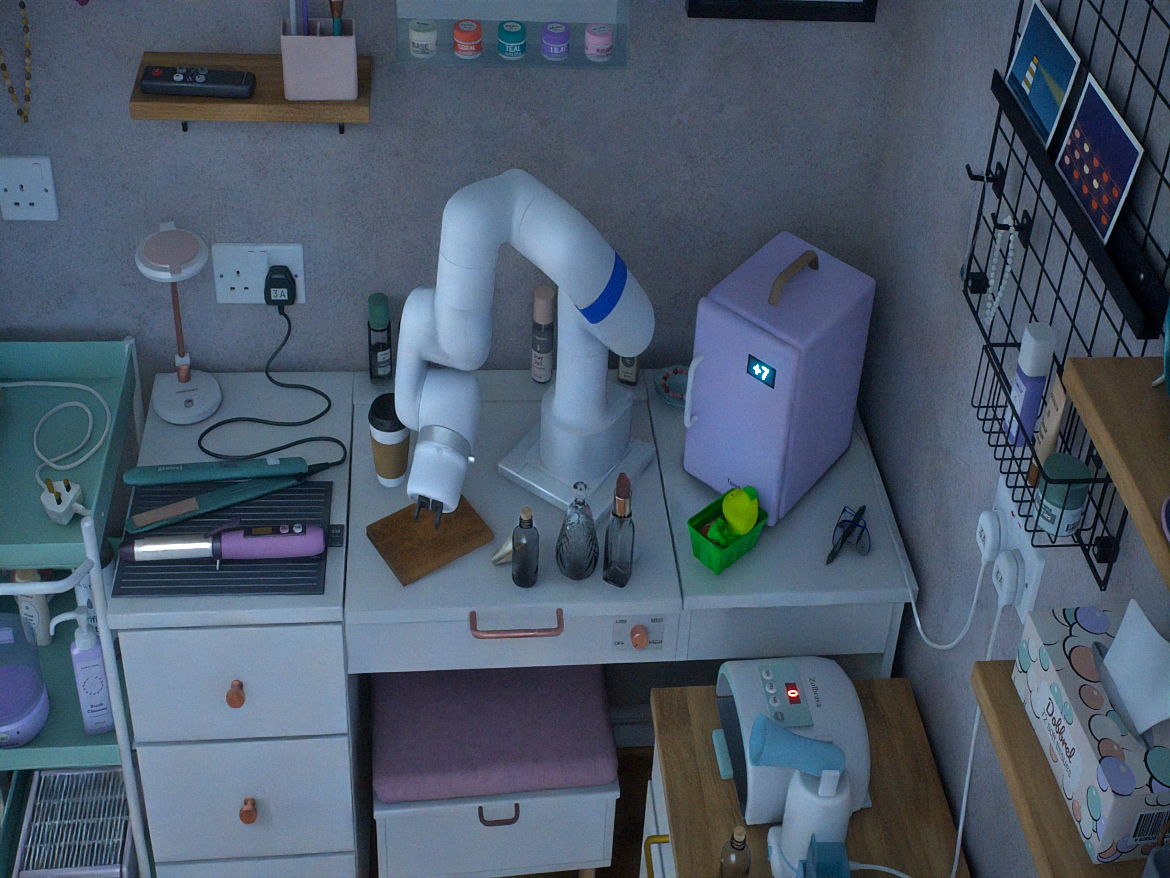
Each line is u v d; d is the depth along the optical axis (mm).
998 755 1411
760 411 2098
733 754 2039
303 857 2246
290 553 2031
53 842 2395
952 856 1952
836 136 2296
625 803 2830
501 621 2077
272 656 2030
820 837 1816
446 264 1869
